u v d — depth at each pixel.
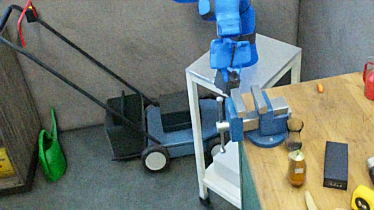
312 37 2.615
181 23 2.752
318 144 1.382
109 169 2.718
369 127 1.414
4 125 2.379
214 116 2.755
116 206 2.474
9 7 2.328
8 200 2.615
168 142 2.615
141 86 2.969
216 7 1.456
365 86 1.585
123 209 2.450
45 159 2.611
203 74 1.859
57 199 2.572
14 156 2.460
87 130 3.053
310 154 1.352
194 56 2.896
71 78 2.862
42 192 2.632
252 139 1.411
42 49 2.722
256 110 1.420
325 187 1.243
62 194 2.599
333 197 1.211
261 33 2.868
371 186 1.225
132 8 2.654
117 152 2.652
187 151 2.641
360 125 1.427
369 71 1.655
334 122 1.454
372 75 1.488
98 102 2.374
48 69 2.223
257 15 2.793
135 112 2.851
